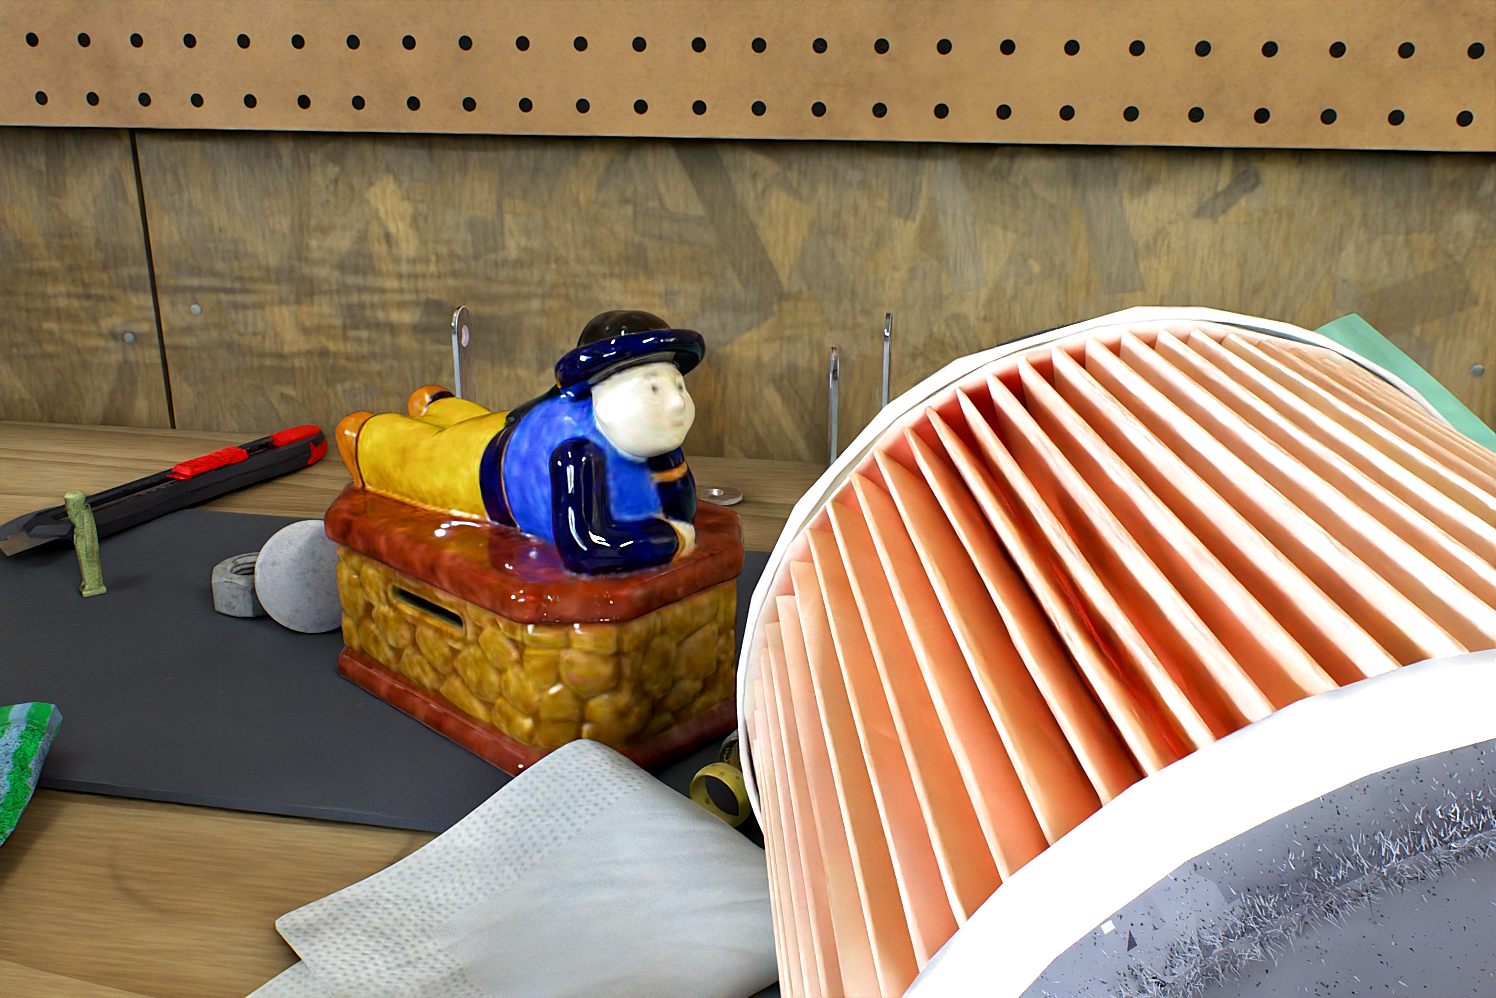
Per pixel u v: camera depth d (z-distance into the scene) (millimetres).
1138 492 197
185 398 726
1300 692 150
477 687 412
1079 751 154
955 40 589
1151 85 583
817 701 222
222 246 695
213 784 403
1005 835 156
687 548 402
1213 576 171
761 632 279
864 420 672
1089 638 187
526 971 325
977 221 634
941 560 223
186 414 729
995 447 232
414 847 382
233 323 708
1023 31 584
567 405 395
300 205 682
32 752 395
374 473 453
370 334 698
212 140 678
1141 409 233
